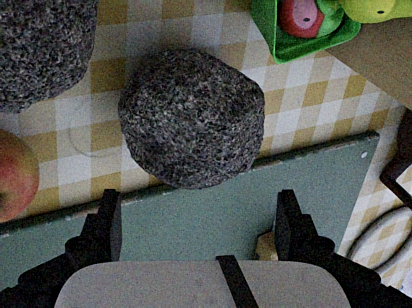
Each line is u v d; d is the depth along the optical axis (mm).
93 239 225
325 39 403
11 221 411
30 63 255
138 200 449
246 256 577
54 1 251
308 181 556
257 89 369
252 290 182
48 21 250
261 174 510
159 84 331
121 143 421
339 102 528
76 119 388
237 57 431
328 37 404
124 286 184
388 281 842
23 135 374
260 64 447
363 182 611
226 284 185
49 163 398
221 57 422
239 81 358
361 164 588
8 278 425
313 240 231
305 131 527
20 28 243
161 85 329
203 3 386
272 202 545
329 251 221
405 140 599
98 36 360
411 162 628
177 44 395
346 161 570
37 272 210
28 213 415
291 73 472
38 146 385
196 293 180
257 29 425
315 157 538
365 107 554
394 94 405
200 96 331
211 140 343
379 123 583
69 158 405
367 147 574
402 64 393
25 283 206
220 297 178
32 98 272
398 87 401
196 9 386
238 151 370
